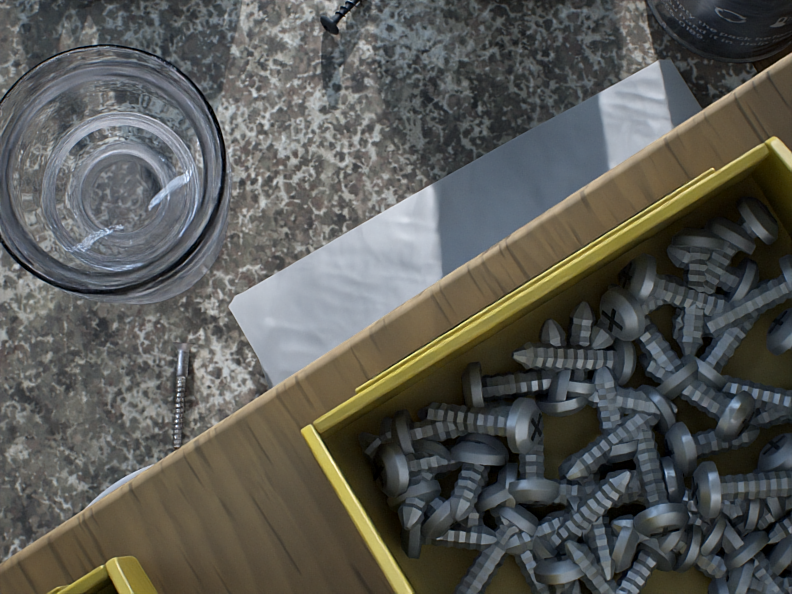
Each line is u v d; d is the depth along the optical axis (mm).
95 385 803
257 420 433
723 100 439
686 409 430
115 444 801
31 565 431
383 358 434
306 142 811
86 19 815
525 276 436
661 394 421
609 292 419
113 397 803
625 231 407
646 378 430
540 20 815
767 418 422
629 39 814
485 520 428
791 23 761
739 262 432
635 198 437
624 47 814
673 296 422
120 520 432
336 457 429
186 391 799
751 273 422
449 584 427
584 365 421
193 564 431
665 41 814
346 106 812
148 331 805
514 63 813
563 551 420
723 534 418
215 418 802
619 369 422
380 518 428
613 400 422
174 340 804
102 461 801
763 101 439
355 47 814
